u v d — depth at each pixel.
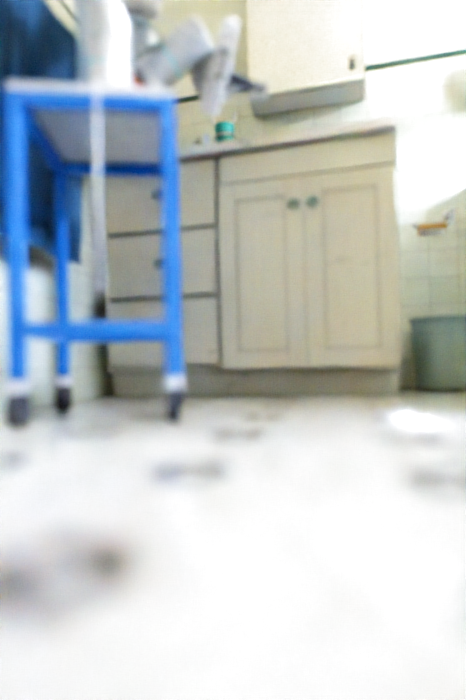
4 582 0.231
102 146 1.044
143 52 1.147
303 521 0.309
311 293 1.339
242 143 1.377
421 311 1.716
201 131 1.940
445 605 0.200
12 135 0.818
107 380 1.629
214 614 0.196
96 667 0.164
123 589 0.221
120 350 1.488
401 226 1.738
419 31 1.740
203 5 1.954
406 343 1.727
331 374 1.380
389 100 1.757
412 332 1.548
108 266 1.523
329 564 0.243
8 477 0.452
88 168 1.124
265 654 0.169
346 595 0.210
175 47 1.121
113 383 1.671
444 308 1.697
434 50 1.726
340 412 0.952
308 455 0.523
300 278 1.348
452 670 0.158
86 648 0.175
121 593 0.217
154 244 1.465
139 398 1.470
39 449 0.601
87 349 1.505
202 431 0.726
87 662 0.166
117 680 0.157
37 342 1.255
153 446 0.604
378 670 0.159
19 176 0.818
